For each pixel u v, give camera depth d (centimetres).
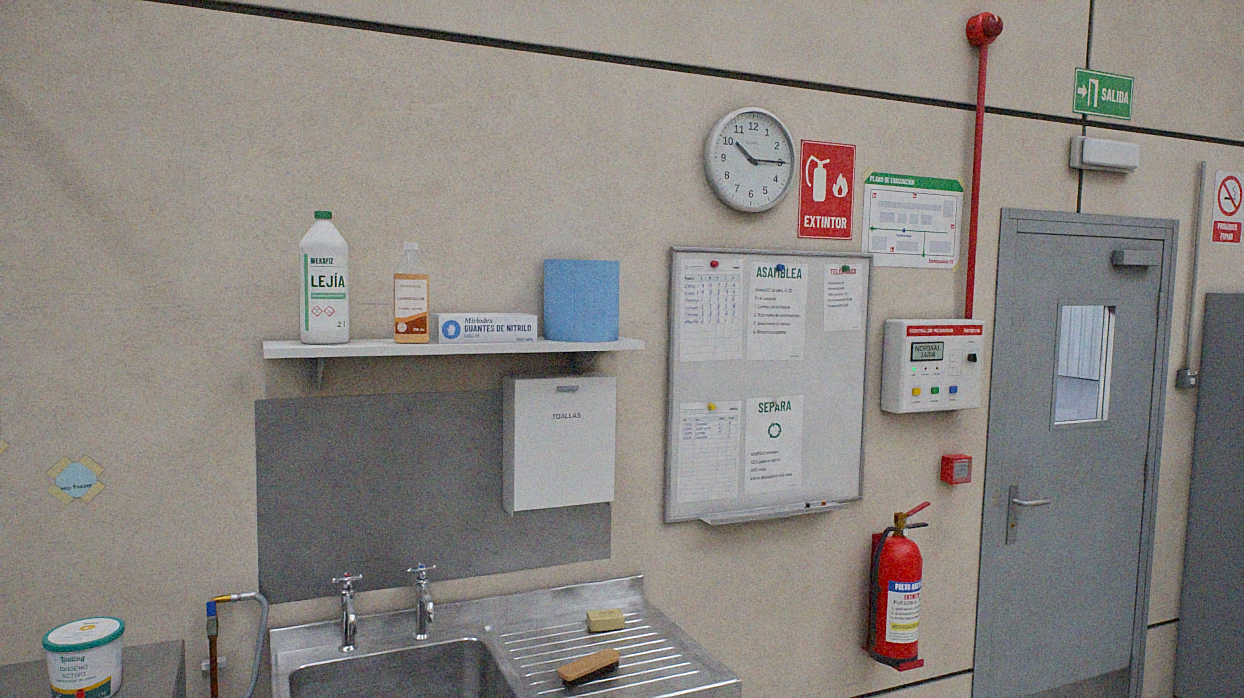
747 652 259.0
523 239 216.9
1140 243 317.6
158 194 181.9
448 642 208.0
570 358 225.0
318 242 182.9
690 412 241.1
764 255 246.7
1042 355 301.0
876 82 259.4
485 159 210.9
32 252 173.4
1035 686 316.0
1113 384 318.2
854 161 258.4
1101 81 300.7
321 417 200.0
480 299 213.7
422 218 205.8
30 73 170.5
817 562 267.2
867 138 259.9
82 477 180.7
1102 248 309.0
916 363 264.9
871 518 274.9
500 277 215.3
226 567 194.5
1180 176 324.1
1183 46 317.8
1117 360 318.3
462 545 217.5
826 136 253.4
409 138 202.7
